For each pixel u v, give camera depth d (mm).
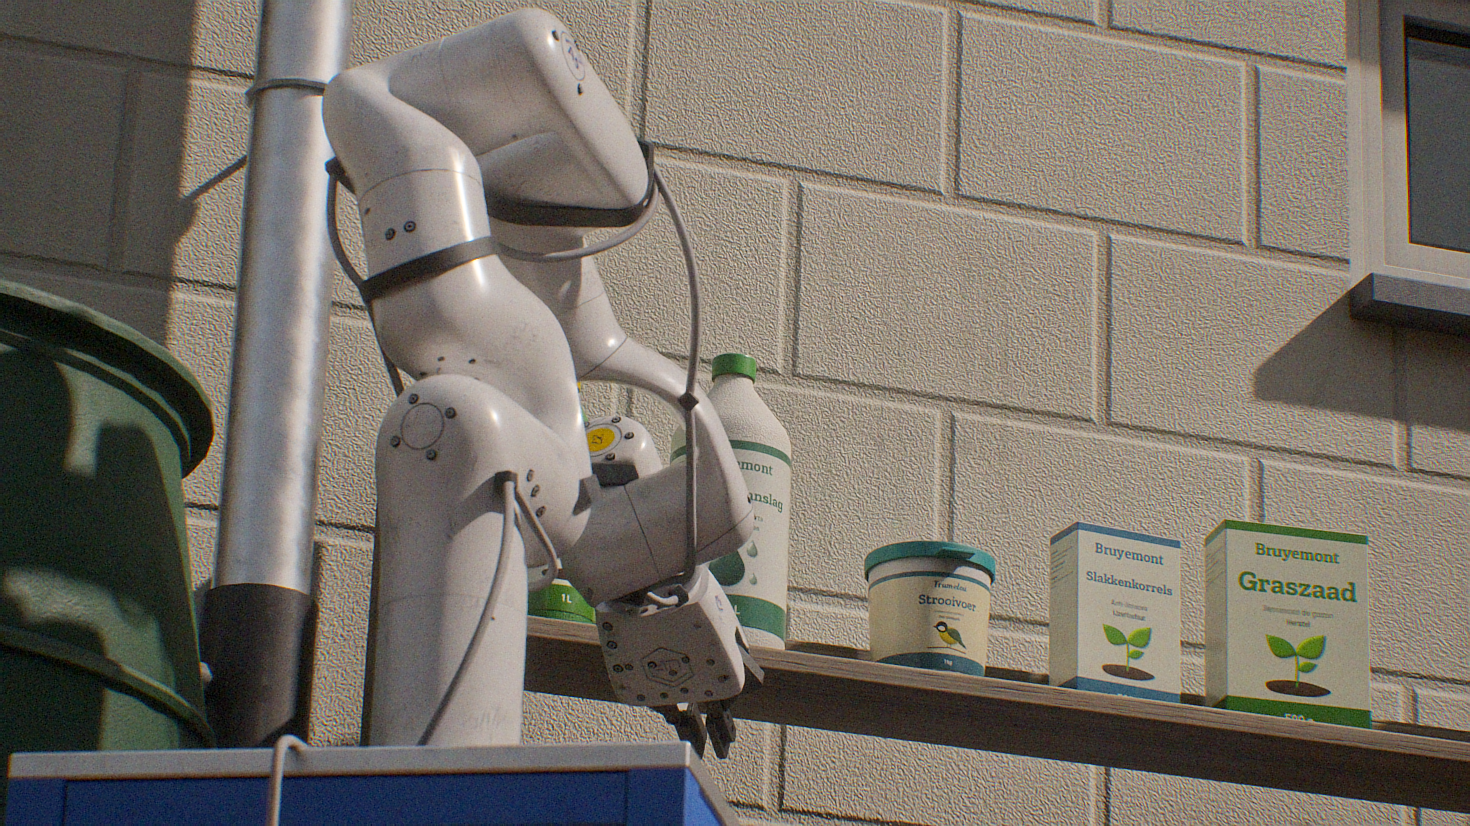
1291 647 3707
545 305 2934
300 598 3505
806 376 3850
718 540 3094
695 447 3072
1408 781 3722
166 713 2981
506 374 2881
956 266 3936
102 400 3019
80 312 2990
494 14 3874
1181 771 3718
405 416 2785
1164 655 3673
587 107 2976
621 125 3029
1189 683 3866
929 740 3659
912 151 3962
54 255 3664
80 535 2946
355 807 2505
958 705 3564
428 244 2846
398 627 2743
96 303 3661
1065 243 3980
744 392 3616
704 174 3886
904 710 3582
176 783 2530
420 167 2872
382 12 3840
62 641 2887
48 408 2969
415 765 2506
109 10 3757
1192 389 3970
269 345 3573
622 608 3228
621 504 3091
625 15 3916
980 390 3900
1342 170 4103
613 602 3219
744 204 3889
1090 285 3974
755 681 3286
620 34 3908
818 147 3933
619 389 3788
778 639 3538
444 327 2825
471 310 2833
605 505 3094
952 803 3754
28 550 2904
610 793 2481
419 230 2851
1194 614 3892
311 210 3625
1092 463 3911
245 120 3762
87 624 2918
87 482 2971
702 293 3845
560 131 2970
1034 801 3779
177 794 2528
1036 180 3993
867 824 3722
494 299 2849
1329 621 3724
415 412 2782
